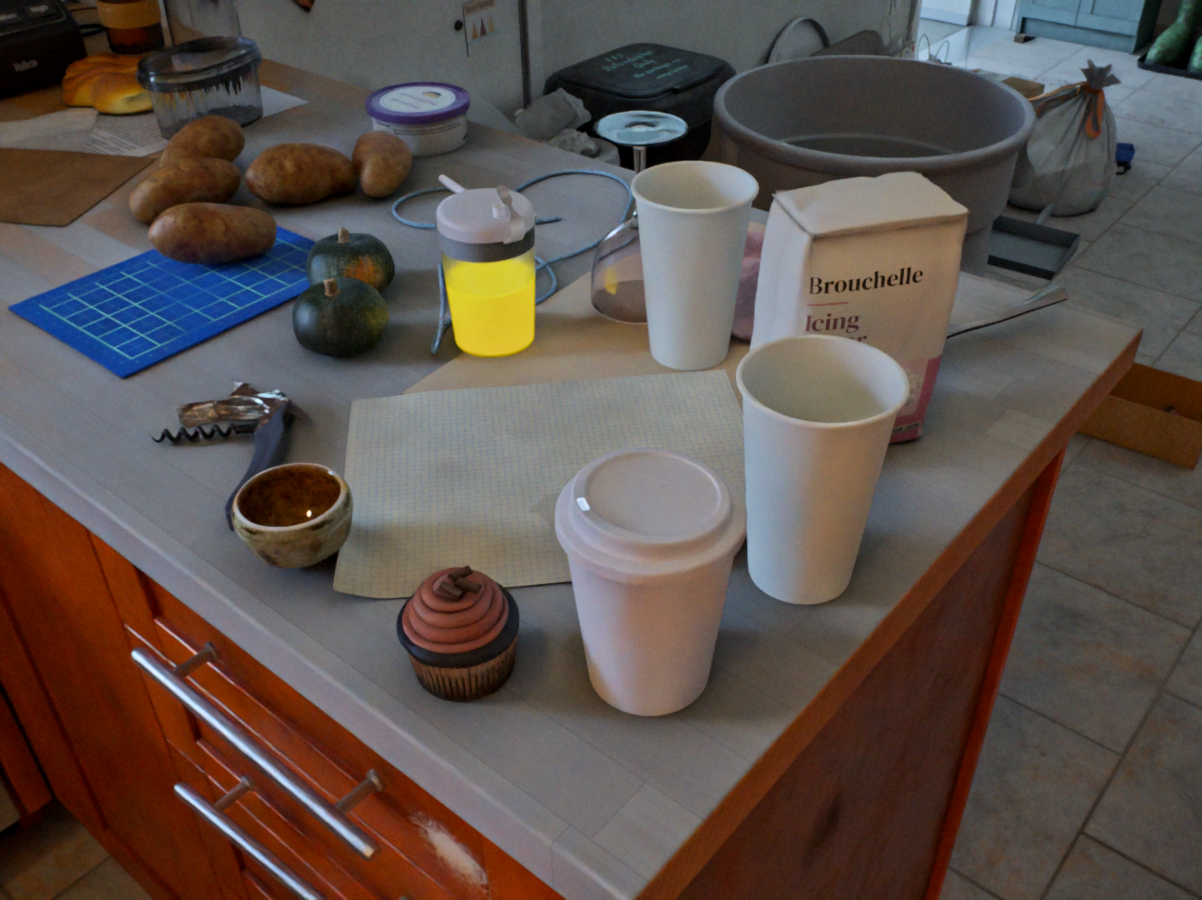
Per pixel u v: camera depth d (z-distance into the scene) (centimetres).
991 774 166.2
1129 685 179.8
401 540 69.6
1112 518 213.3
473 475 74.9
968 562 91.1
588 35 270.2
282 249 102.4
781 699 58.9
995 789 164.1
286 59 208.7
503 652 57.9
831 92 220.4
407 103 120.9
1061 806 161.6
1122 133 374.3
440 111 118.4
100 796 133.7
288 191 108.4
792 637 62.5
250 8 199.3
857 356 62.0
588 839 52.2
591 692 59.5
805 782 78.4
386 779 69.7
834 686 60.7
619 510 52.7
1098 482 222.3
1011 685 180.1
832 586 64.0
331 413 81.2
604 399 81.7
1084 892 150.6
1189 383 232.6
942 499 72.2
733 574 66.8
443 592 56.7
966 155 175.7
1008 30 470.2
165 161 111.0
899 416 75.2
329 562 68.1
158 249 96.5
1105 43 447.7
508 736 57.2
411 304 94.3
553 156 120.5
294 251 102.1
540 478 74.4
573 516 53.0
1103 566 202.5
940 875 133.8
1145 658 184.4
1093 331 89.1
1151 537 208.7
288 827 86.1
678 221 76.7
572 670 60.8
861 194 68.3
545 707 58.7
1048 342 87.8
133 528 71.0
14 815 148.8
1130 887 151.1
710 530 51.4
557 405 81.2
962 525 70.1
